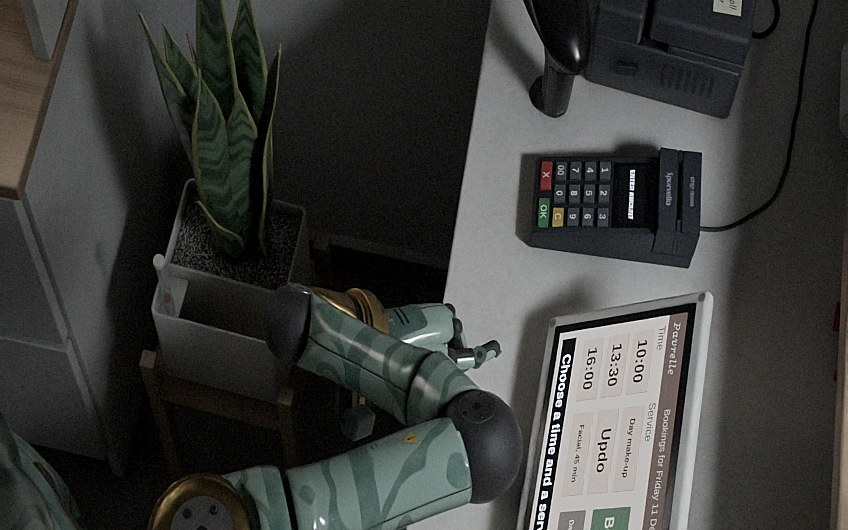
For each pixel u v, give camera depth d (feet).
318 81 7.454
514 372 5.209
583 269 5.367
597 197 5.330
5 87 6.081
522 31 5.753
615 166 5.362
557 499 4.801
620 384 4.828
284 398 7.125
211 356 7.110
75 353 7.136
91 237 7.024
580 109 5.624
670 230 5.184
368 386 4.120
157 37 7.446
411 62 7.183
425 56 7.126
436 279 8.630
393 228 8.368
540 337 5.262
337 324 4.197
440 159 7.758
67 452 8.305
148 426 8.371
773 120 5.621
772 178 5.525
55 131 6.306
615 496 4.664
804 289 5.354
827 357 5.254
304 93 7.556
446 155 7.719
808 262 5.395
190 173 8.360
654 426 4.682
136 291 7.964
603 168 5.359
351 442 8.357
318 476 3.753
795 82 5.688
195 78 6.207
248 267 7.082
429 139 7.641
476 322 5.280
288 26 7.164
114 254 7.449
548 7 5.206
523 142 5.564
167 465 8.285
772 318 5.307
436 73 7.209
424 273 8.605
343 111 7.606
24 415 7.675
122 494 8.217
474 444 3.837
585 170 5.370
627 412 4.763
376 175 7.994
